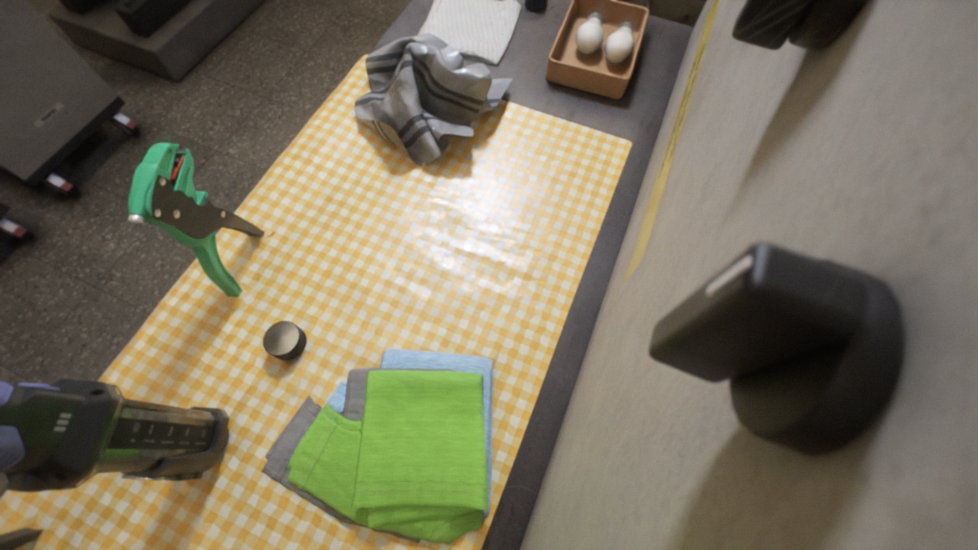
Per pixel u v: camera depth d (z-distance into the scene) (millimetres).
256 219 520
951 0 93
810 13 148
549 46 675
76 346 1249
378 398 403
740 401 96
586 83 617
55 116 1329
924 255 75
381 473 377
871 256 88
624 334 298
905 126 93
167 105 1667
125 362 442
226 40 1835
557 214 537
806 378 77
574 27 692
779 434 80
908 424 65
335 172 558
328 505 388
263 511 391
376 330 467
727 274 78
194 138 1597
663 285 245
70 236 1408
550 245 518
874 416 72
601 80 604
